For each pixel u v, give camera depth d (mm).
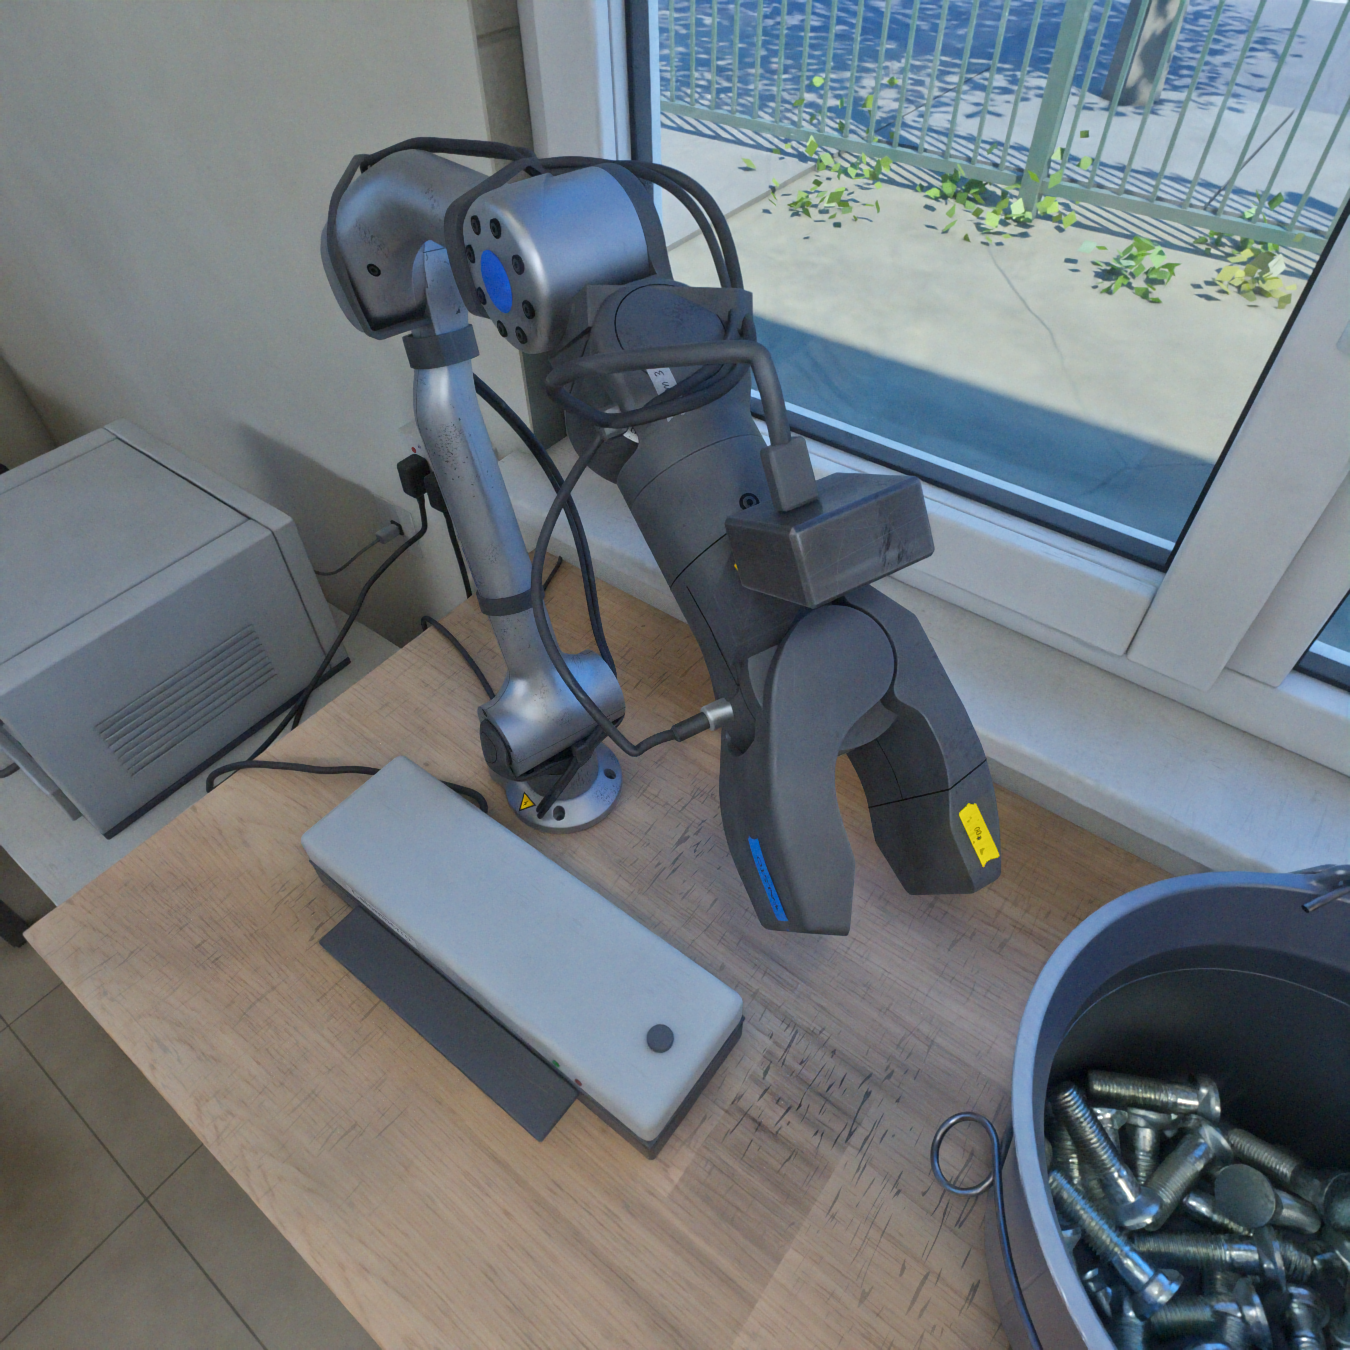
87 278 1413
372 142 825
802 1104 638
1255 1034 562
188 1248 1364
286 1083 655
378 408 1102
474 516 639
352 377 1096
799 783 323
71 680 933
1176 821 639
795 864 321
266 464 1415
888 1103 637
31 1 1038
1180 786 658
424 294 565
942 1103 636
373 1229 591
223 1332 1293
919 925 728
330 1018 686
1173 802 649
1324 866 502
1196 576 616
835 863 323
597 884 759
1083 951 474
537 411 933
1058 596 693
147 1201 1409
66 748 963
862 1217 590
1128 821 662
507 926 659
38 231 1422
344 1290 568
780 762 323
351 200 507
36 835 1066
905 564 246
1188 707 709
